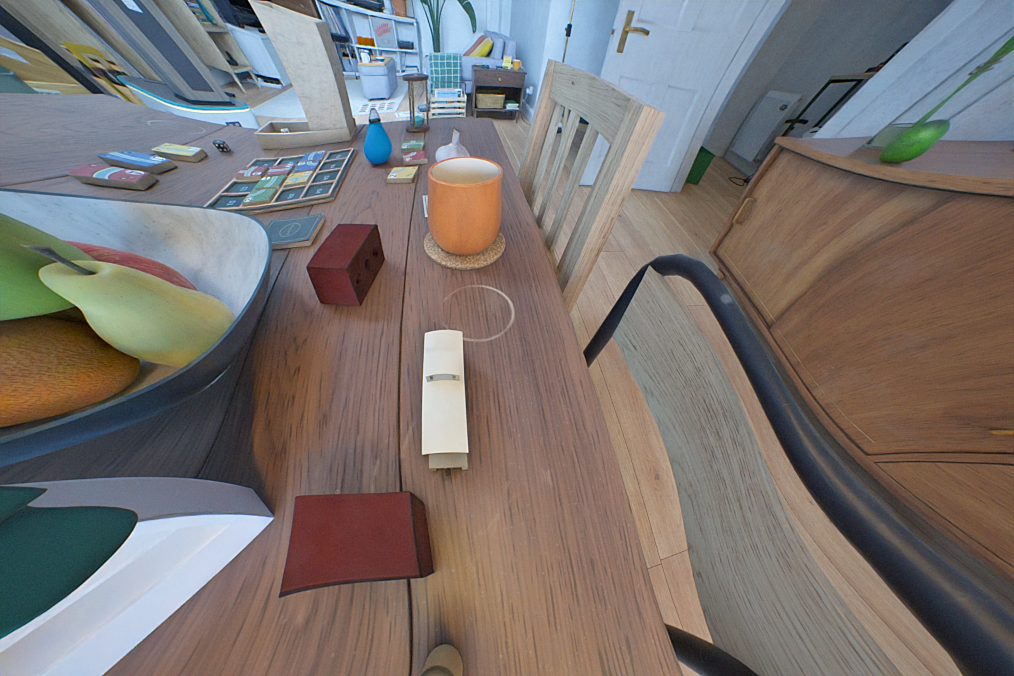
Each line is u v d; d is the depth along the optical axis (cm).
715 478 23.8
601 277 150.6
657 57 142.9
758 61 266.0
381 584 16.8
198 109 192.8
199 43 287.9
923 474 75.9
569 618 16.8
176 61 186.8
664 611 70.6
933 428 73.9
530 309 32.6
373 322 29.6
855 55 234.4
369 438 22.9
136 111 56.3
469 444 23.7
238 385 23.5
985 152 82.0
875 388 80.4
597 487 22.6
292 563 13.1
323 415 23.4
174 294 18.6
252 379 24.1
